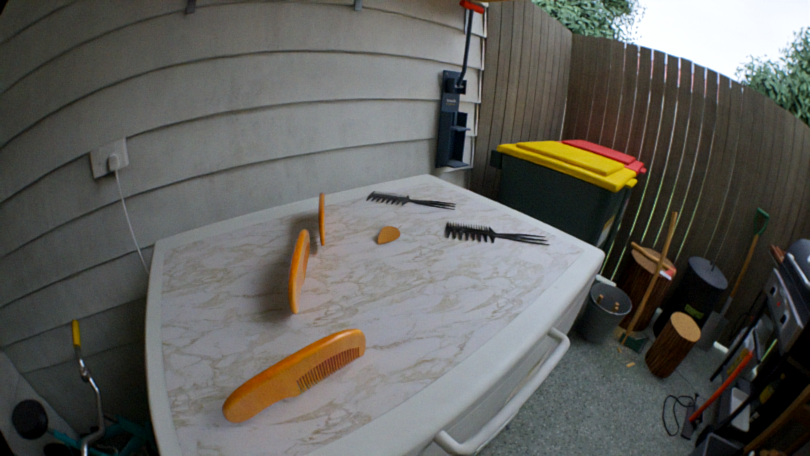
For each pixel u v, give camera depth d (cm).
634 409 87.2
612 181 82.0
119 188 40.2
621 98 140.6
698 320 98.5
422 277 45.7
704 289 95.2
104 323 44.8
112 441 36.7
